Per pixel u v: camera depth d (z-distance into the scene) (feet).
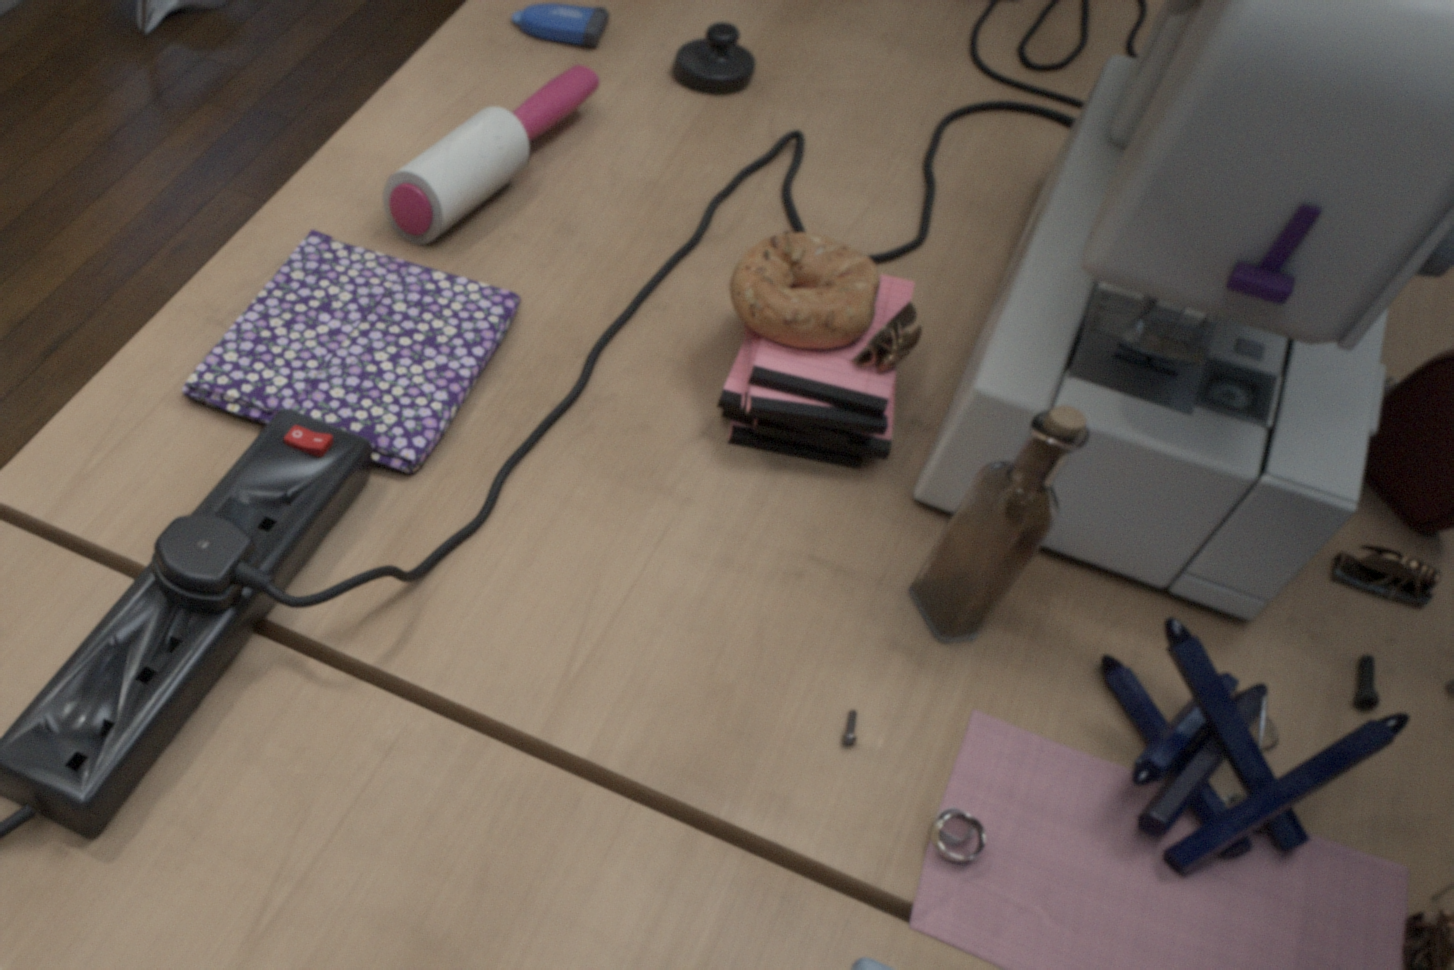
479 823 2.035
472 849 2.009
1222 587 2.230
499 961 1.903
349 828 2.028
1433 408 2.316
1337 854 2.013
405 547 2.362
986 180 3.022
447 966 1.898
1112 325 2.272
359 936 1.924
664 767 2.097
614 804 2.057
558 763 2.149
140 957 1.903
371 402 2.497
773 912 1.952
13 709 2.152
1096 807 2.058
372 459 2.449
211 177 7.221
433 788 2.071
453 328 2.625
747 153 3.077
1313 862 2.005
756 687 2.189
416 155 3.062
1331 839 2.030
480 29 3.387
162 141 7.416
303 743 2.118
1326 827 2.043
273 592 2.092
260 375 2.536
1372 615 2.288
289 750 2.110
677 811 2.084
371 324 2.632
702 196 2.979
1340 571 2.319
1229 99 1.729
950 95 3.226
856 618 2.275
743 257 2.522
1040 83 3.260
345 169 3.028
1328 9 1.643
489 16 3.425
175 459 2.485
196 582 2.084
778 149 3.045
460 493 2.440
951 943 1.923
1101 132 2.615
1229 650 2.241
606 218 2.928
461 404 2.543
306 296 2.680
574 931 1.932
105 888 1.966
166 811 2.043
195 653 2.087
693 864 1.997
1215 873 1.993
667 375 2.631
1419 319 2.749
